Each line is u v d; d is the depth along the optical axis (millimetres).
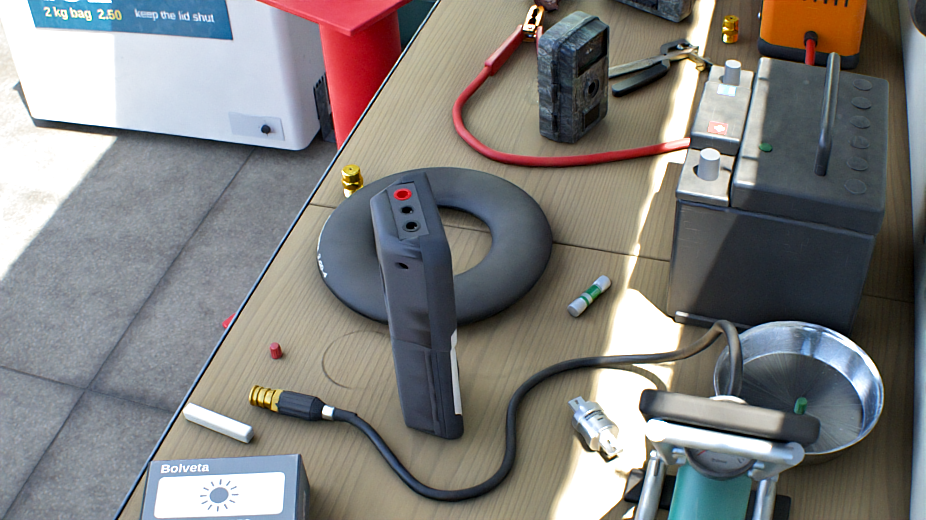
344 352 995
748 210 883
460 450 903
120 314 2354
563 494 863
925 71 1103
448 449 905
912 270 1024
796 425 520
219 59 2561
